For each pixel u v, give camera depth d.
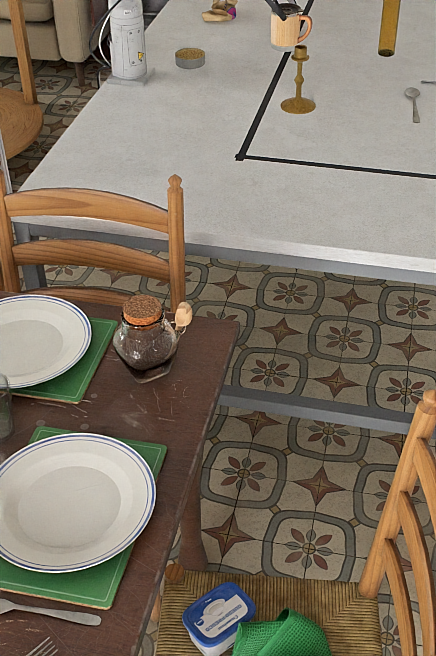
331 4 2.964
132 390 1.457
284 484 2.274
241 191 2.035
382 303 2.853
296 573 2.066
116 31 2.414
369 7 2.935
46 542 1.210
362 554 2.104
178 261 1.781
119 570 1.179
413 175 2.076
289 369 2.615
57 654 1.093
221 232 1.903
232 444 2.385
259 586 1.532
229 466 2.325
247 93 2.440
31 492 1.279
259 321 2.793
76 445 1.331
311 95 2.423
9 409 1.428
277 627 1.428
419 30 2.771
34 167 3.587
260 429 2.427
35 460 1.311
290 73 2.538
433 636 1.125
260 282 2.953
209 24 2.844
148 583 1.169
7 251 1.859
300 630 1.437
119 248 1.815
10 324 1.580
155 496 1.246
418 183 2.048
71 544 1.207
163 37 2.766
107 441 1.332
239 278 2.973
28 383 1.435
